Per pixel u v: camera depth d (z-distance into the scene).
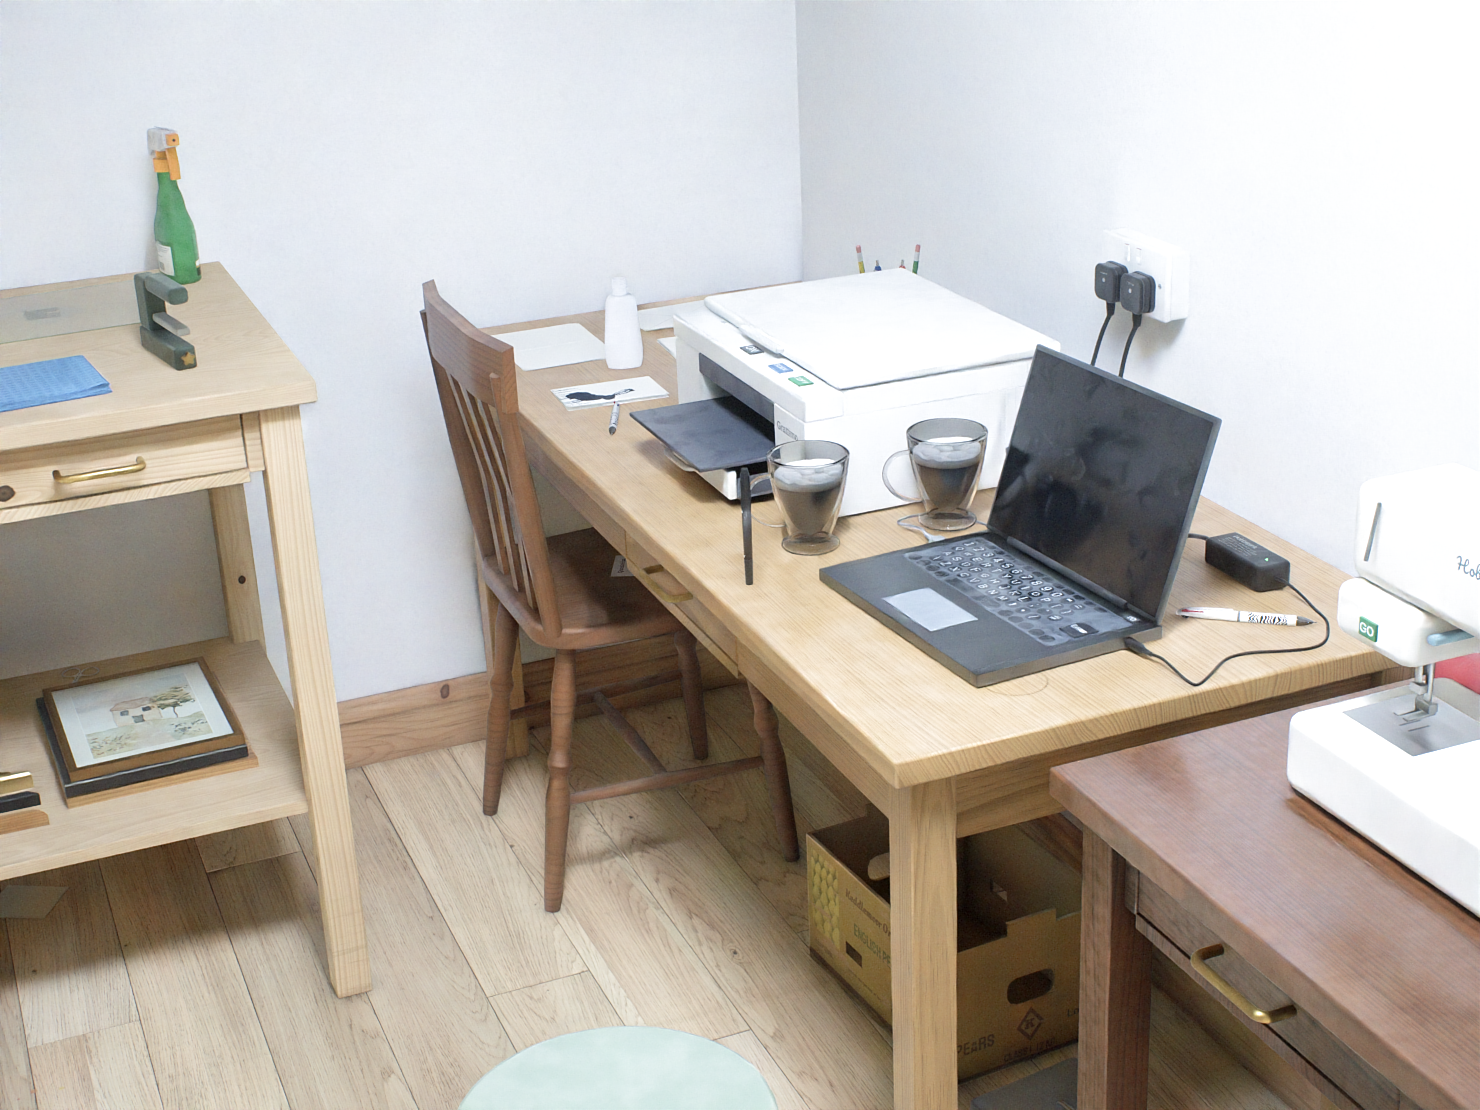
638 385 3.041
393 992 2.942
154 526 3.322
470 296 3.397
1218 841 1.781
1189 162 2.483
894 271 2.901
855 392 2.467
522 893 3.173
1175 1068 2.703
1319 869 1.732
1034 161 2.818
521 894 3.171
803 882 3.168
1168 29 2.473
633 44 3.362
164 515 3.323
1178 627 2.188
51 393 2.564
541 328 3.350
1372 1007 1.549
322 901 2.897
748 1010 2.864
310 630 2.731
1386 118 2.144
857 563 2.346
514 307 3.432
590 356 3.192
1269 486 2.451
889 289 2.813
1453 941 1.625
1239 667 2.093
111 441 2.565
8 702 3.175
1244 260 2.416
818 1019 2.837
